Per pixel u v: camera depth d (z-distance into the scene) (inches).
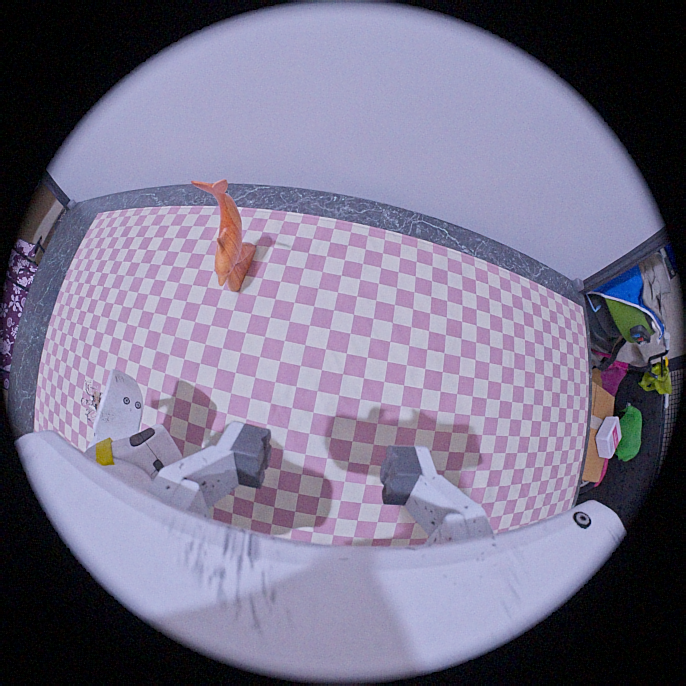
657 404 21.60
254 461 2.84
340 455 14.42
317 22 5.01
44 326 13.48
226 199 11.28
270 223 17.86
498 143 10.67
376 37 5.85
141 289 15.65
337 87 9.68
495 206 16.08
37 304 13.77
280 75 8.79
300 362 15.57
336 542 12.90
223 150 14.94
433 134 11.85
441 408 15.65
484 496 14.30
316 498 13.61
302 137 13.87
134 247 16.46
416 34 5.14
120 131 10.09
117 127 9.50
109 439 6.12
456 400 15.87
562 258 18.14
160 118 10.42
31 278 20.61
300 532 12.90
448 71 7.05
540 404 16.39
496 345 17.16
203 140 13.65
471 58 5.62
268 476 13.68
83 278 15.26
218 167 16.77
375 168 15.92
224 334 15.52
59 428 11.63
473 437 15.34
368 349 16.16
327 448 14.46
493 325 17.54
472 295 17.97
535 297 18.83
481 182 14.39
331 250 17.68
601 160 6.95
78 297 14.78
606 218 10.93
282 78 9.03
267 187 18.87
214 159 15.82
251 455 2.81
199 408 14.22
